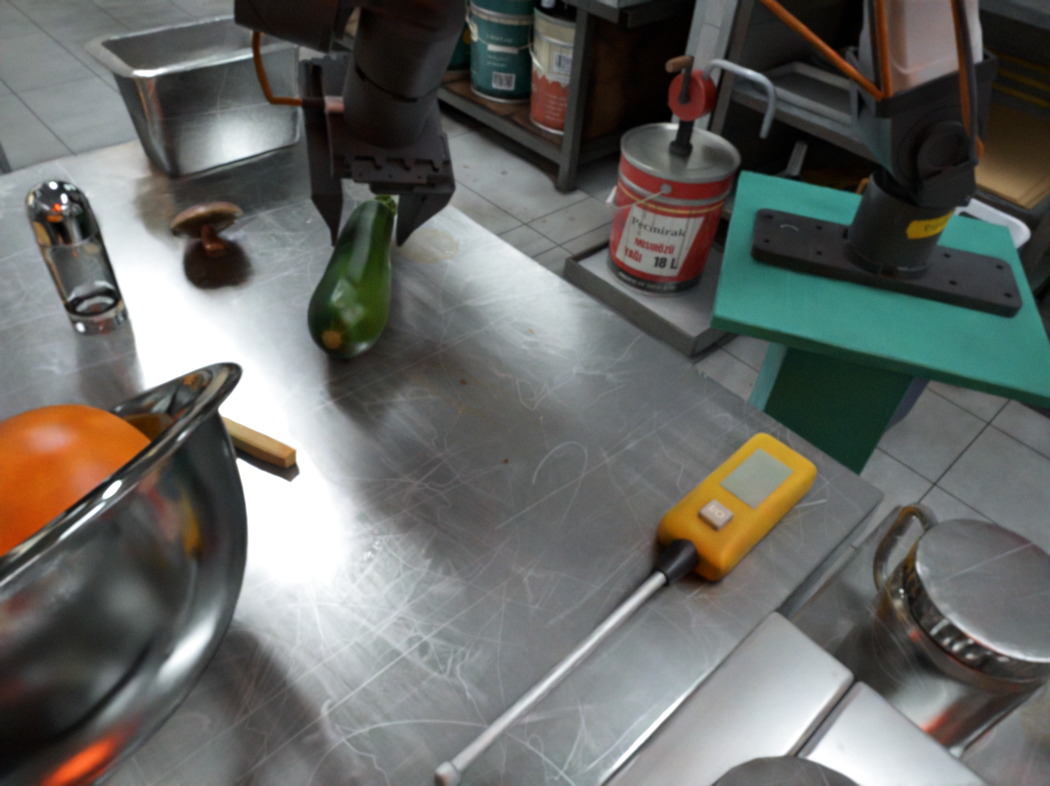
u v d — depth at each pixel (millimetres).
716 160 1891
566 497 441
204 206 555
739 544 398
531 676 360
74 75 2906
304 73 522
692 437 484
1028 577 300
